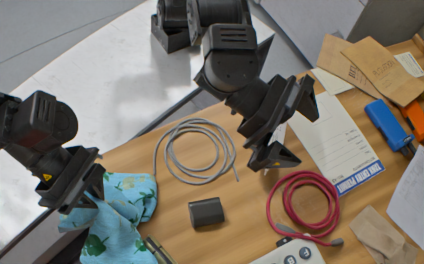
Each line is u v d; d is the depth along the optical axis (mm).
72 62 937
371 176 777
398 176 780
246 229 760
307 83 500
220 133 791
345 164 782
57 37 1743
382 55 830
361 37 1339
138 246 709
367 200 769
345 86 816
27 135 474
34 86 925
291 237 756
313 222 761
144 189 744
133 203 741
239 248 753
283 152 506
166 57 936
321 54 833
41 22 1765
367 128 800
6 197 874
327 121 800
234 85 430
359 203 768
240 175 779
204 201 736
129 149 791
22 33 1754
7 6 1796
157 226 762
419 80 807
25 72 1707
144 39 948
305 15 1458
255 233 758
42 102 467
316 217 763
